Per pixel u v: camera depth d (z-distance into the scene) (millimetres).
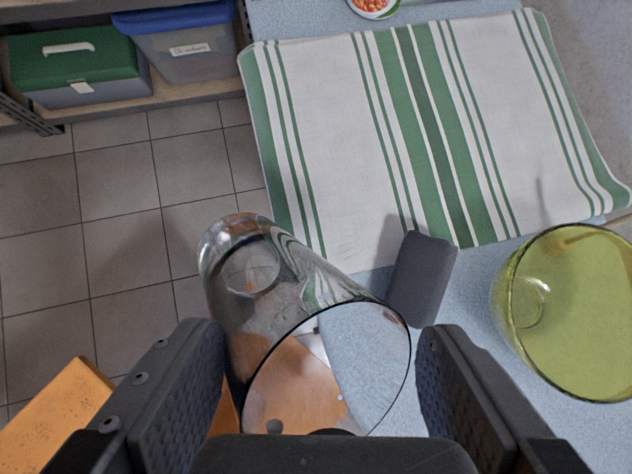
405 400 299
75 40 1006
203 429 93
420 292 261
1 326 1059
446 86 366
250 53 351
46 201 1149
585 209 346
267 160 335
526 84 377
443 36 378
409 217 332
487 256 334
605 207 348
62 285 1100
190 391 84
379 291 317
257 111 344
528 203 348
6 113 1030
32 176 1161
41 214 1139
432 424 97
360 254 320
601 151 439
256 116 345
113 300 1106
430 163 346
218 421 767
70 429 285
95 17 1175
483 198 344
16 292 1083
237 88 1193
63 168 1177
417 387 113
